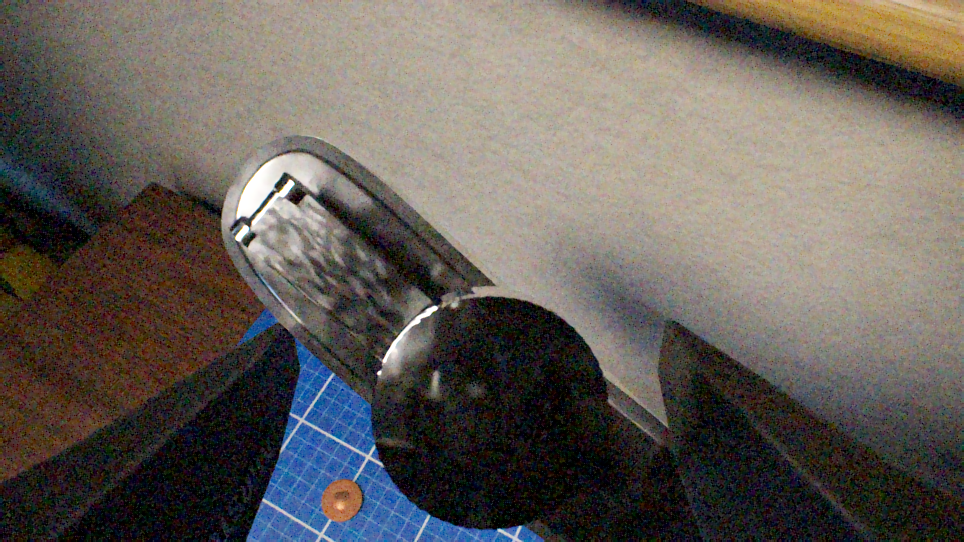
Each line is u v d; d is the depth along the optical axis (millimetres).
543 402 70
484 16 209
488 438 70
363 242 78
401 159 306
